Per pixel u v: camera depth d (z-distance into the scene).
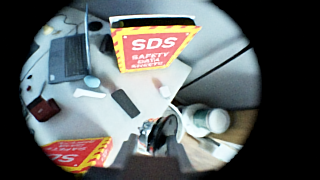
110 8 0.535
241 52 0.329
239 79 0.485
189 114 0.805
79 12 0.634
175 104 1.284
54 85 0.495
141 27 0.257
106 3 0.511
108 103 0.500
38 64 0.513
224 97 0.698
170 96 0.539
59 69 0.503
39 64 0.514
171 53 0.425
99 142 0.373
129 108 0.440
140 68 0.530
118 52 0.354
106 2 0.504
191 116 0.794
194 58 0.554
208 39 0.409
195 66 0.605
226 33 0.339
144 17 0.277
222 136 0.668
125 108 0.438
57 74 0.495
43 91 0.481
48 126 0.442
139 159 0.057
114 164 0.084
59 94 0.486
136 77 0.548
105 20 0.661
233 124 0.651
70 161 0.209
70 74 0.501
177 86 0.557
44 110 0.410
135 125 0.486
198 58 0.537
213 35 0.379
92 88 0.511
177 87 0.556
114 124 0.478
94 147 0.316
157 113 0.510
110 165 0.082
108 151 0.359
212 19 0.325
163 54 0.423
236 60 0.409
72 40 0.552
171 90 0.548
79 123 0.463
